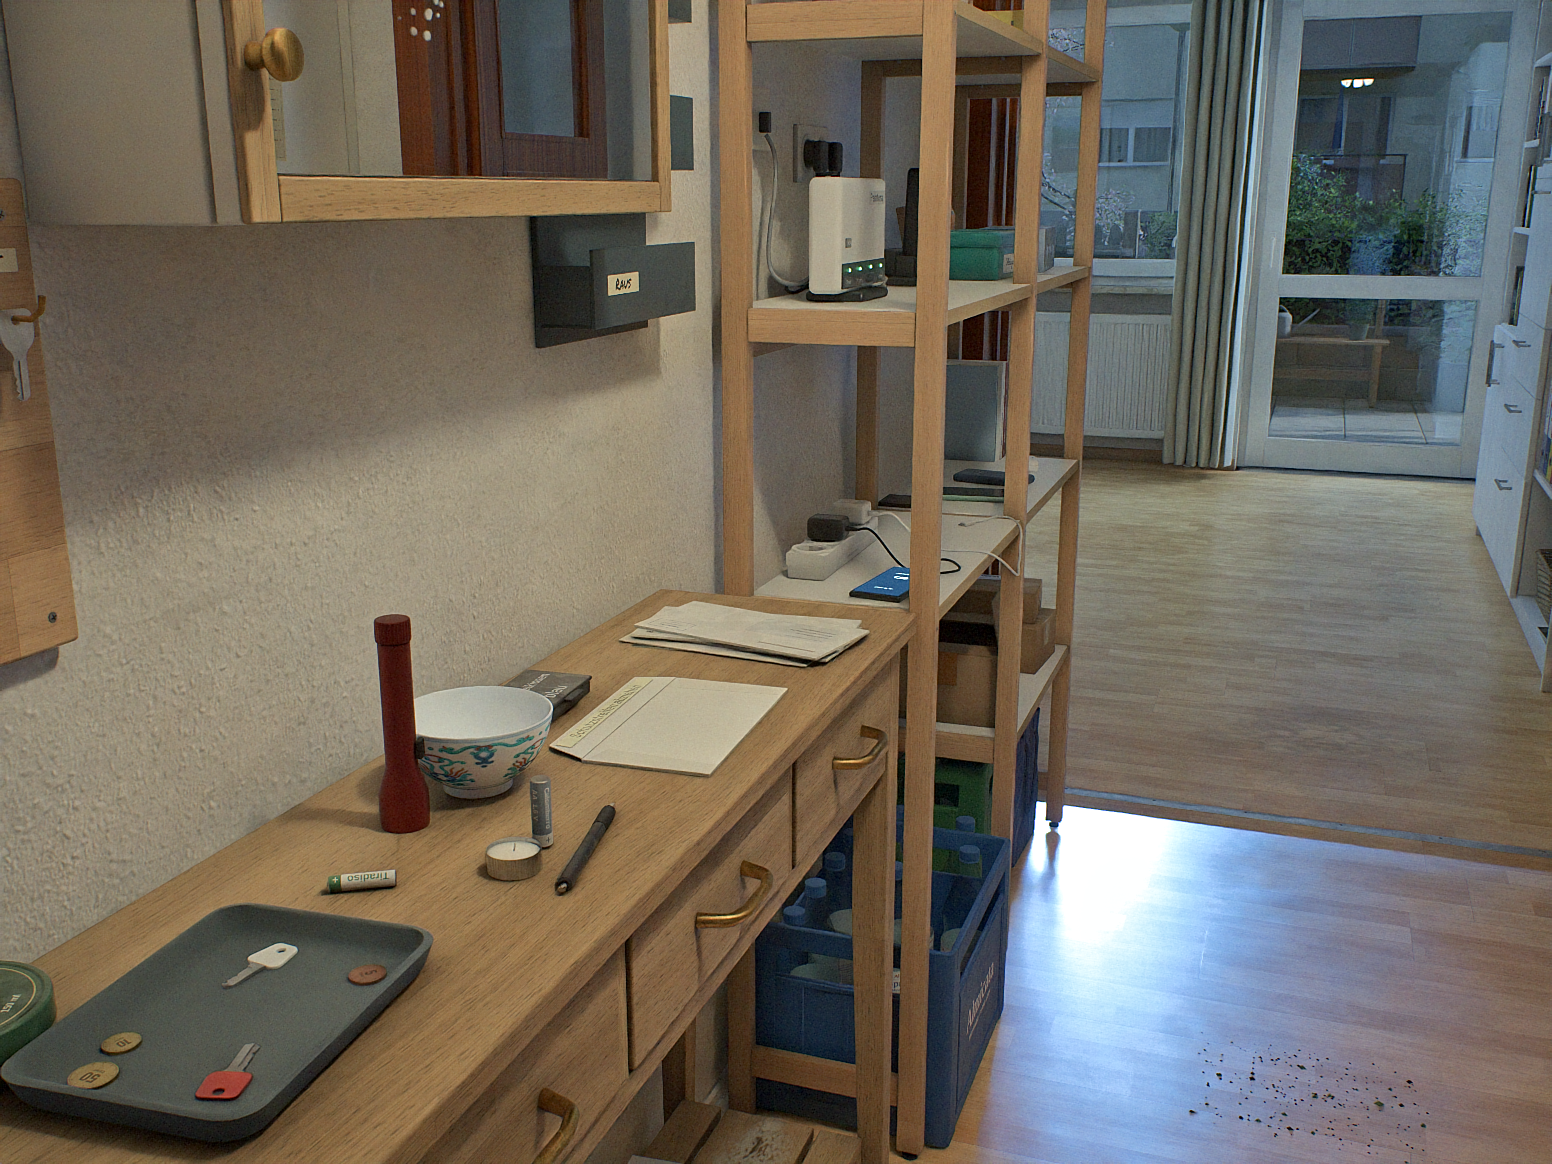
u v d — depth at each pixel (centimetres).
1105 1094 219.8
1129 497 648.2
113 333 94.6
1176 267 675.0
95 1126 74.0
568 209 116.5
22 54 84.9
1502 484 495.3
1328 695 393.3
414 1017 83.6
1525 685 401.1
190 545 102.8
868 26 170.3
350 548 120.1
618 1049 100.3
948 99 168.8
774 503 215.7
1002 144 301.2
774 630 153.0
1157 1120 213.7
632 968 101.5
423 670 131.8
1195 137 663.0
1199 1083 222.5
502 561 143.3
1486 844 302.9
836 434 241.1
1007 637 243.5
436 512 131.6
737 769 119.3
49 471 88.6
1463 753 352.7
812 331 181.3
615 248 145.3
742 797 115.1
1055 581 508.7
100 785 96.9
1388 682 403.6
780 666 145.2
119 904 99.5
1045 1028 237.0
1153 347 709.9
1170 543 563.3
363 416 120.2
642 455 171.4
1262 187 687.2
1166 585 503.3
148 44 81.9
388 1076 78.0
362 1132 73.4
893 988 227.4
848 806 150.8
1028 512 243.7
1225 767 344.2
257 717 111.1
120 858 99.2
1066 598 299.0
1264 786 333.2
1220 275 668.6
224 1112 71.3
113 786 98.0
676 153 156.8
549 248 144.8
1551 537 446.6
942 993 200.9
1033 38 212.8
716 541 195.5
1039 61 220.4
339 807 112.1
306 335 112.6
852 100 233.7
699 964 113.4
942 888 240.8
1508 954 260.1
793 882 135.5
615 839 106.4
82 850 96.0
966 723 255.9
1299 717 376.9
